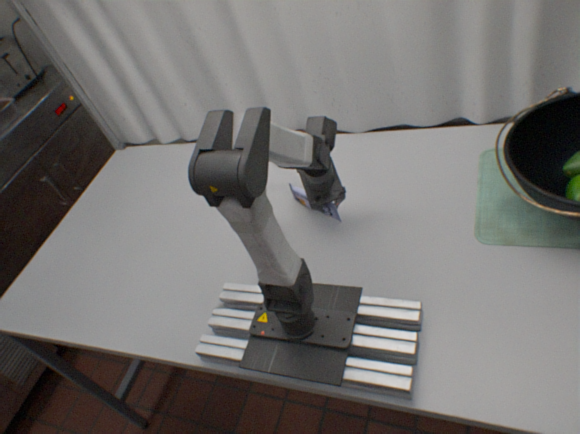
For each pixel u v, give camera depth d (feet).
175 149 5.040
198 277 3.624
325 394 2.733
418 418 4.910
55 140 6.491
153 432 5.762
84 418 6.219
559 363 2.402
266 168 2.052
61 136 6.575
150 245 4.072
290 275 2.437
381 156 3.907
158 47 4.281
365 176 3.803
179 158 4.890
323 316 2.811
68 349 7.153
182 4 3.834
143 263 3.940
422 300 2.882
